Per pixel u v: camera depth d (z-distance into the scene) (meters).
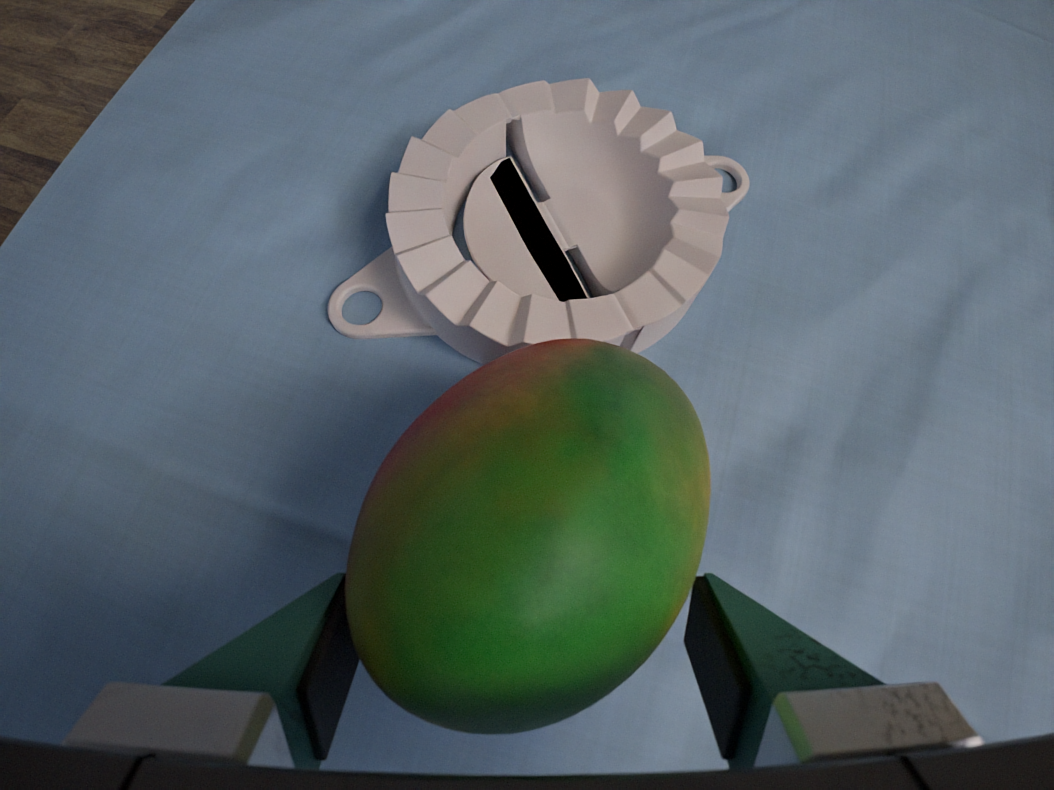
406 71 0.205
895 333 0.176
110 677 0.132
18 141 1.212
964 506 0.157
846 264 0.184
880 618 0.146
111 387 0.159
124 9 1.378
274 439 0.156
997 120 0.215
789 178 0.196
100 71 1.295
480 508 0.068
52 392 0.157
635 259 0.167
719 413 0.164
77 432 0.154
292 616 0.091
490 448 0.074
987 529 0.155
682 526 0.082
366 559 0.077
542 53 0.212
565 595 0.065
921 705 0.067
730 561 0.150
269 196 0.184
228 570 0.143
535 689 0.068
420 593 0.067
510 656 0.064
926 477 0.160
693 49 0.217
